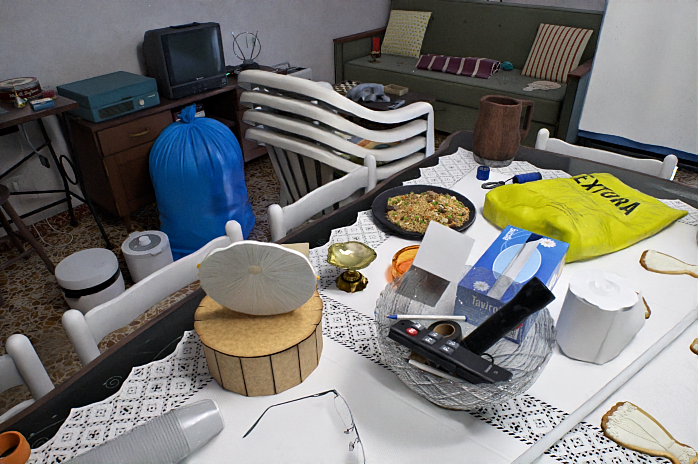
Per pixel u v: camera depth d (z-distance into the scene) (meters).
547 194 1.056
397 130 1.609
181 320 0.821
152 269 2.077
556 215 0.942
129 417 0.653
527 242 0.929
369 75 3.820
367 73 3.823
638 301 0.724
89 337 0.823
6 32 2.132
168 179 2.111
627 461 0.589
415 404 0.670
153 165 2.132
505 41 3.692
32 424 0.644
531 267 0.820
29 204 2.464
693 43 1.314
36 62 2.273
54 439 0.623
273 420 0.650
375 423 0.644
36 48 2.253
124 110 2.294
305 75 3.396
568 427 0.615
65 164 2.547
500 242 0.887
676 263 0.927
